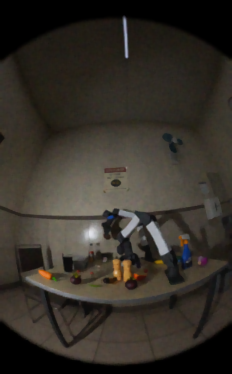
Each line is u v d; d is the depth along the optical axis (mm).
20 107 829
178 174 1304
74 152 1581
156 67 792
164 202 1150
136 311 603
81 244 996
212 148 1510
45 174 1433
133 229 642
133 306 648
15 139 968
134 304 661
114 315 555
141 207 1143
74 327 286
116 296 270
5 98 431
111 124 1891
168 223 1044
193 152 1493
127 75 1015
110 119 1922
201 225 985
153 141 1604
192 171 1319
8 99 499
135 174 1329
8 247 744
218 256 757
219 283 424
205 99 1096
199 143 1616
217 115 1034
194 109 1442
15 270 689
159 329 251
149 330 269
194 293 601
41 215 1146
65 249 969
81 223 1096
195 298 510
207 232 934
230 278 355
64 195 1254
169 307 537
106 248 974
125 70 920
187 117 1695
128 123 1884
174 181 1260
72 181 1337
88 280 417
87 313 544
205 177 1266
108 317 518
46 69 589
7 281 441
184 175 1294
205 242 885
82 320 419
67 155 1566
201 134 1737
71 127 1984
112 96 1422
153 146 1548
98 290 317
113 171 1363
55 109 1463
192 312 312
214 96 833
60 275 420
